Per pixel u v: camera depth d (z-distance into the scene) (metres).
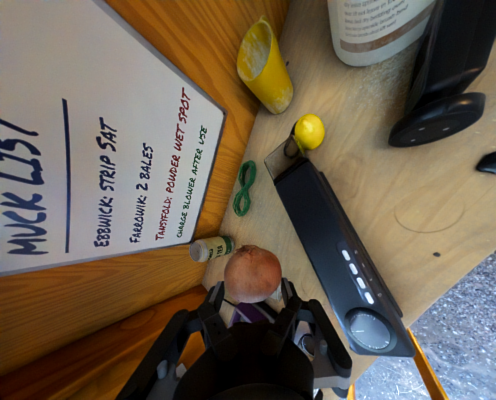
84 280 0.296
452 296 0.841
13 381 0.288
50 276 0.261
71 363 0.317
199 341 0.450
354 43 0.248
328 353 0.103
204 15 0.249
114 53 0.200
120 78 0.211
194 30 0.247
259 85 0.286
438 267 0.245
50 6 0.169
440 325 0.874
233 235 0.481
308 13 0.324
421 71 0.200
